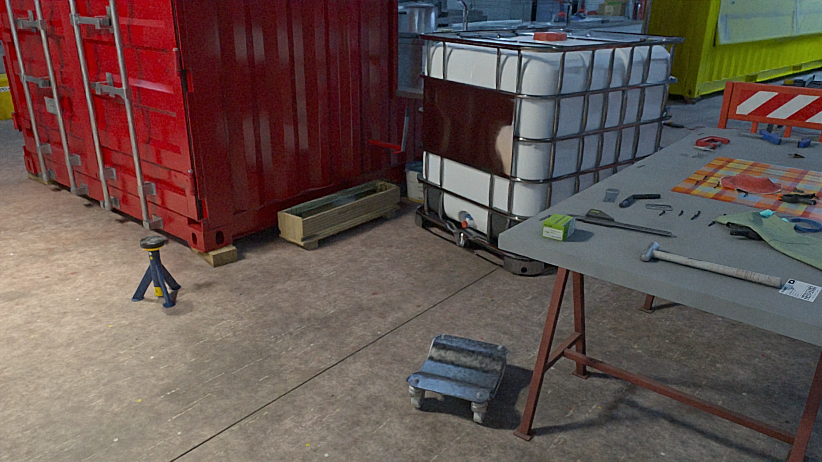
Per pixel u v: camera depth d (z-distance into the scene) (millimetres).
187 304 2995
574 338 2298
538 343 2698
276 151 3617
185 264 3421
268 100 3500
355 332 2769
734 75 9048
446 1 8103
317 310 2952
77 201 4387
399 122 4410
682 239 1751
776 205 2032
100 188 4047
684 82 8337
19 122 4639
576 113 3154
